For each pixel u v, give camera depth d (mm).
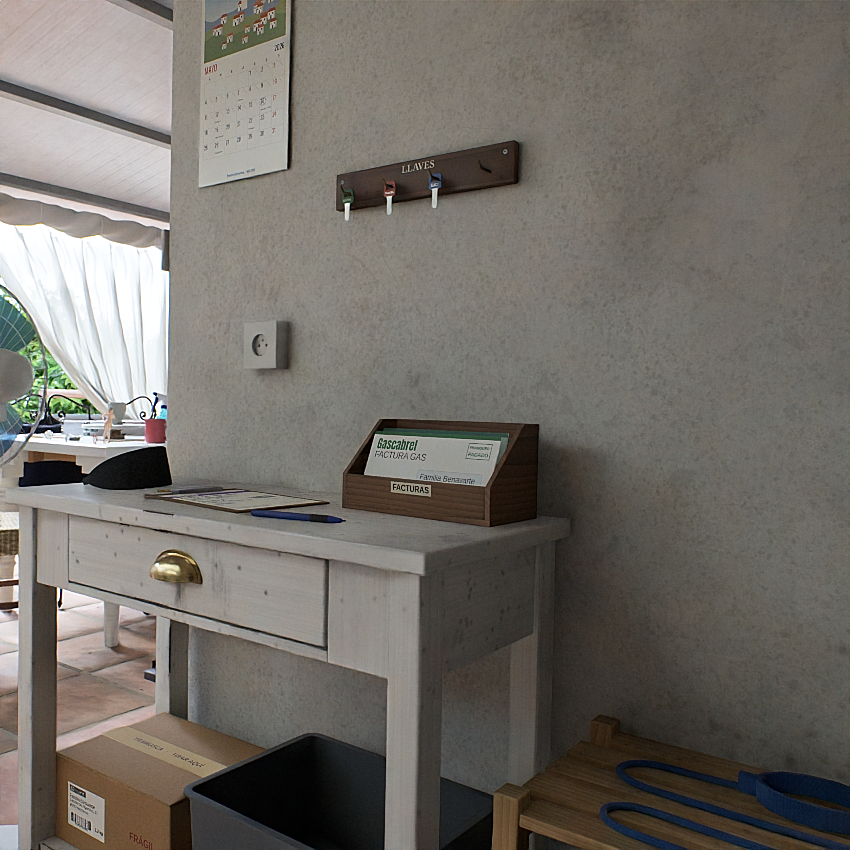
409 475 1117
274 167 1436
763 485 968
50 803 1336
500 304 1178
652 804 869
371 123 1318
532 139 1146
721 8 992
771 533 963
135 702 2520
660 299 1040
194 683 1588
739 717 985
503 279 1175
